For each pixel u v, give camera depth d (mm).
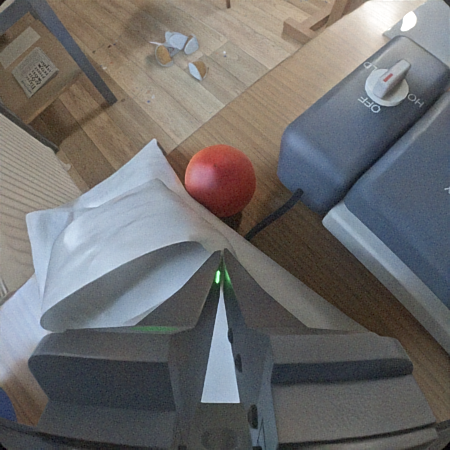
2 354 225
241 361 82
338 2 974
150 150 235
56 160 1065
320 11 1283
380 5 270
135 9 1555
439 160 140
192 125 1266
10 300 237
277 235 220
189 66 1281
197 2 1495
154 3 1546
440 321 157
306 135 154
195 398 79
